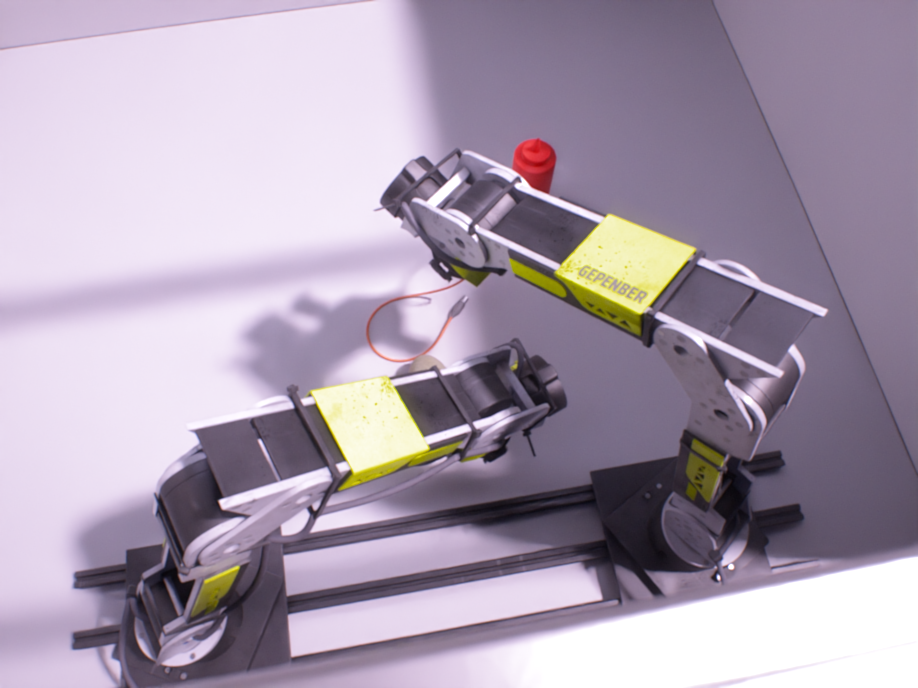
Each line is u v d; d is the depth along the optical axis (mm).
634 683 80
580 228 528
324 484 454
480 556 843
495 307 976
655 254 489
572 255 509
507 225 550
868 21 845
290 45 1168
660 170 1070
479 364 613
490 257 570
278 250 1010
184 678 746
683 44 1174
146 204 1041
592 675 81
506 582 832
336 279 992
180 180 1058
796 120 1028
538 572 836
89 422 906
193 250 1009
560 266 506
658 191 1055
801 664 82
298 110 1112
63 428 903
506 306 977
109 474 880
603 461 890
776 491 876
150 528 854
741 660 81
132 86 1131
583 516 863
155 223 1027
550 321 968
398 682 80
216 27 1184
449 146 1086
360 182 1058
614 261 495
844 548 849
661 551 807
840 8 891
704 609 84
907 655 88
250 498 415
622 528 817
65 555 840
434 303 978
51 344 950
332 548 846
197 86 1132
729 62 1159
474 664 81
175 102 1118
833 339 960
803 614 83
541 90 1132
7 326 960
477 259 578
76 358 942
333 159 1075
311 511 493
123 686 783
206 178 1060
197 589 534
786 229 1030
